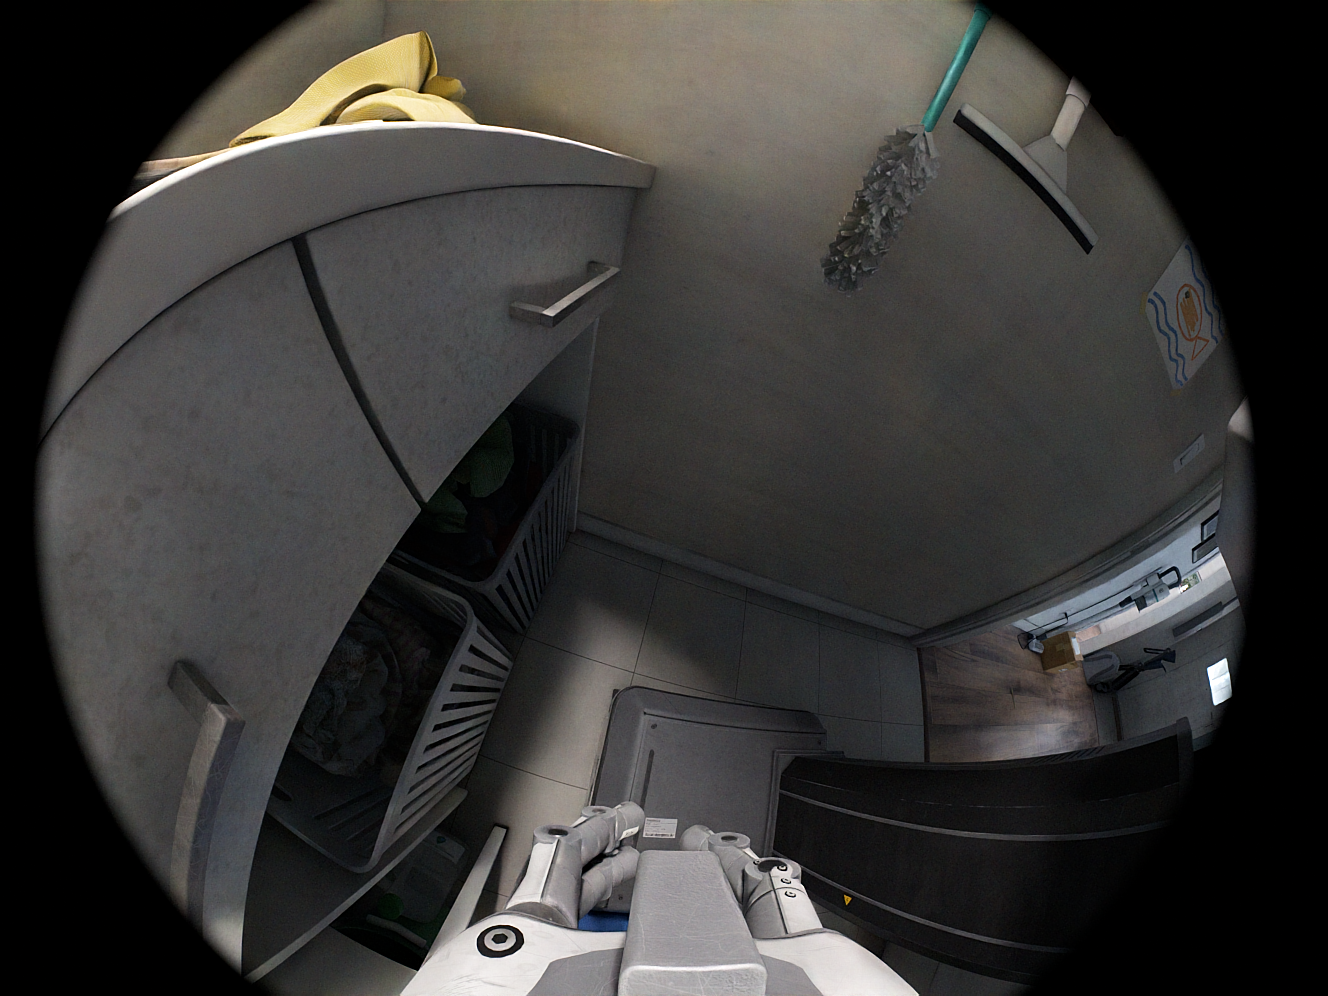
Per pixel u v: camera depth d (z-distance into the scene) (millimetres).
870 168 194
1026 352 274
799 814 417
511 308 185
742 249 331
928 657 1088
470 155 78
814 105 170
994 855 125
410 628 418
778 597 1071
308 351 73
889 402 434
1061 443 335
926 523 613
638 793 464
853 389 440
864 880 240
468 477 358
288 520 85
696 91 188
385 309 98
